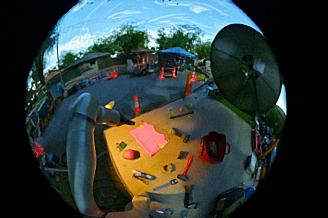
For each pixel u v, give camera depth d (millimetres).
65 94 3346
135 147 816
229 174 430
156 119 1180
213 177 481
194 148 812
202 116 1264
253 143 593
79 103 130
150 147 820
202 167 611
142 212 68
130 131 945
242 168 394
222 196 198
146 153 769
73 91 3895
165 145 856
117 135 914
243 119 1163
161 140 903
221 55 1234
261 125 1454
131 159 699
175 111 1343
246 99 1054
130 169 611
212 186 396
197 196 352
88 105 151
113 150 748
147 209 105
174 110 1363
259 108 721
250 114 973
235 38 640
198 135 959
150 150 784
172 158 730
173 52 5799
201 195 349
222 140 715
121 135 922
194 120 1185
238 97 1252
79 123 112
